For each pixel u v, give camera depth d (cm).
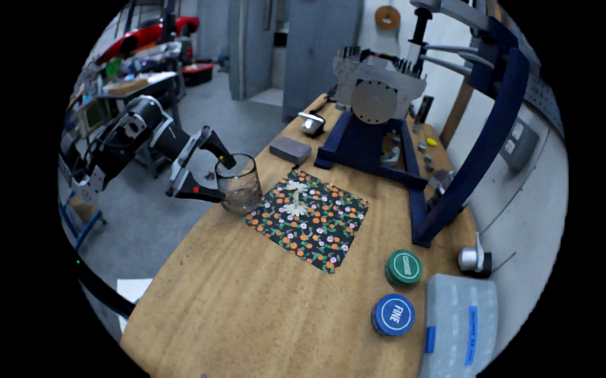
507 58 15.3
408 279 28.3
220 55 469.2
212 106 296.8
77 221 92.7
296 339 22.5
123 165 24.6
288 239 35.2
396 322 22.8
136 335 15.3
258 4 240.9
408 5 166.7
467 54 21.5
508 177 34.8
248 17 238.3
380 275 31.6
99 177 22.1
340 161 52.6
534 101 22.7
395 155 59.1
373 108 38.9
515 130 28.9
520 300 17.2
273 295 27.2
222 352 19.0
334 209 42.2
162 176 161.9
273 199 42.2
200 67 383.6
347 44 187.2
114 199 128.5
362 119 41.9
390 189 49.9
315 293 28.3
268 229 36.2
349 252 34.8
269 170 49.6
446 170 57.0
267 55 333.5
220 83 406.8
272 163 51.9
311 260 32.6
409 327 22.1
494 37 16.2
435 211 32.7
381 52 210.4
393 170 49.2
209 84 398.1
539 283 13.1
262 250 32.9
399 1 167.2
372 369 19.3
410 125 89.3
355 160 51.0
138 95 112.3
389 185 51.2
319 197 44.4
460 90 69.7
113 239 101.4
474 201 48.2
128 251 99.8
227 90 367.1
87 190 21.5
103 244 94.2
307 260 32.5
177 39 753.7
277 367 18.9
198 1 608.7
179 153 27.6
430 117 104.8
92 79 411.7
